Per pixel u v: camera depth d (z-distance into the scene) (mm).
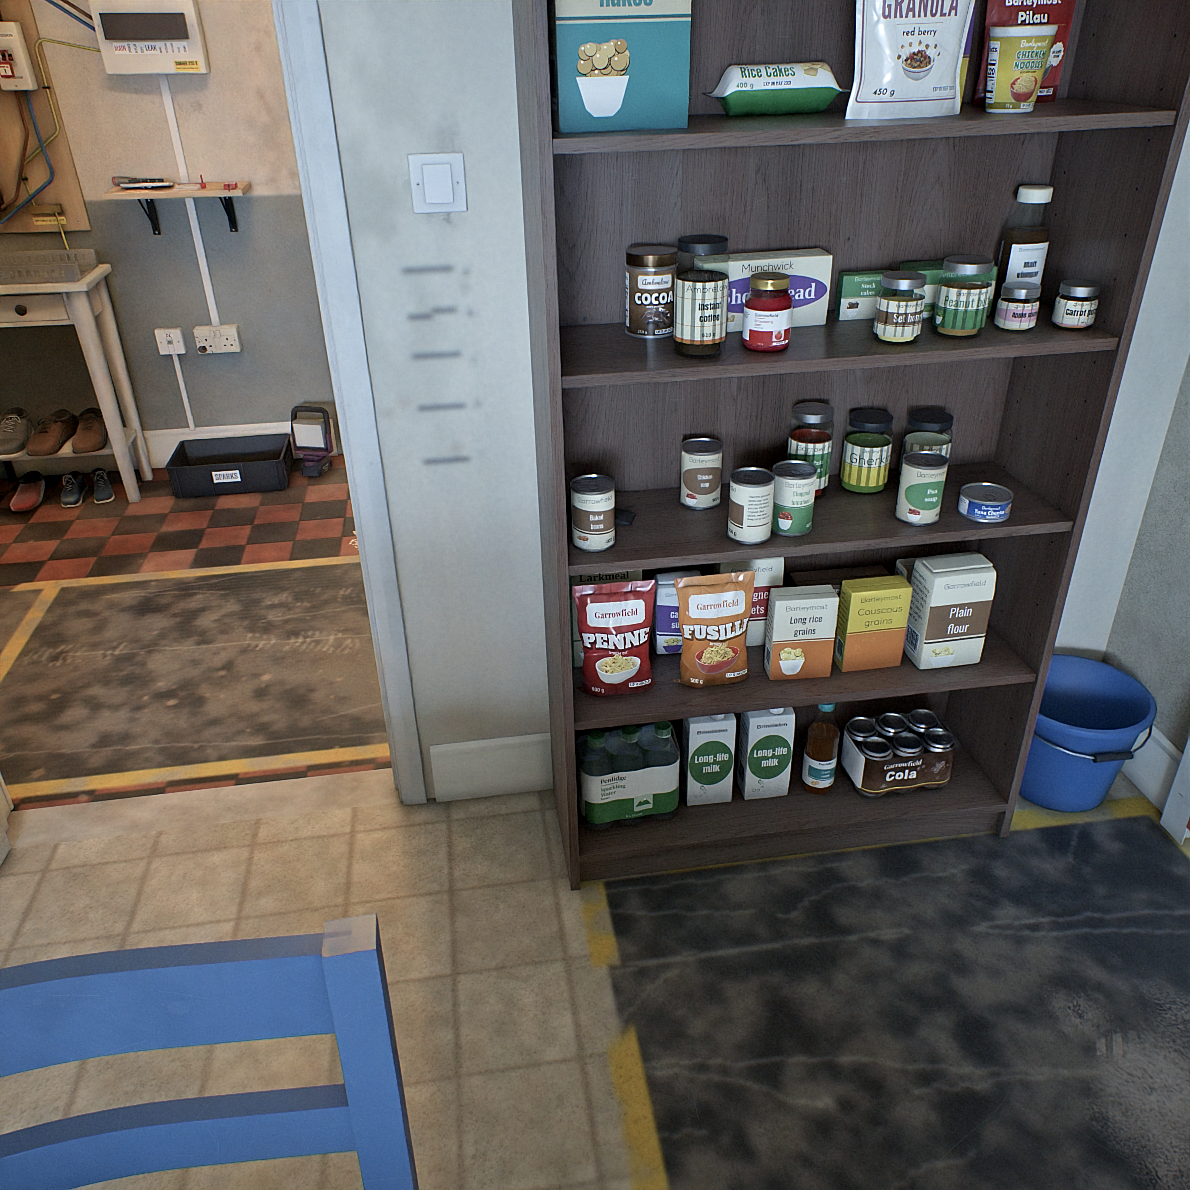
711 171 1615
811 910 1908
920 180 1672
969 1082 1602
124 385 3594
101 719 2481
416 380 1746
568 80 1334
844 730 2080
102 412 3434
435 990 1768
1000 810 2029
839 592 1932
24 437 3485
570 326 1695
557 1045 1669
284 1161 1513
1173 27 1404
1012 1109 1563
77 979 641
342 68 1503
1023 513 1749
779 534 1695
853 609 1821
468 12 1492
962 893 1939
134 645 2774
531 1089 1603
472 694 2085
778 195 1649
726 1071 1623
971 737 2146
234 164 3431
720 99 1510
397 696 2044
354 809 2177
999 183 1695
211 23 3231
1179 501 2008
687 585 1767
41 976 641
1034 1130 1534
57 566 3189
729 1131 1538
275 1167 1506
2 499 3648
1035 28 1388
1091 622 2239
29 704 2543
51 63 3222
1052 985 1756
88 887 1999
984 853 2029
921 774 2027
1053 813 2127
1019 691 1939
